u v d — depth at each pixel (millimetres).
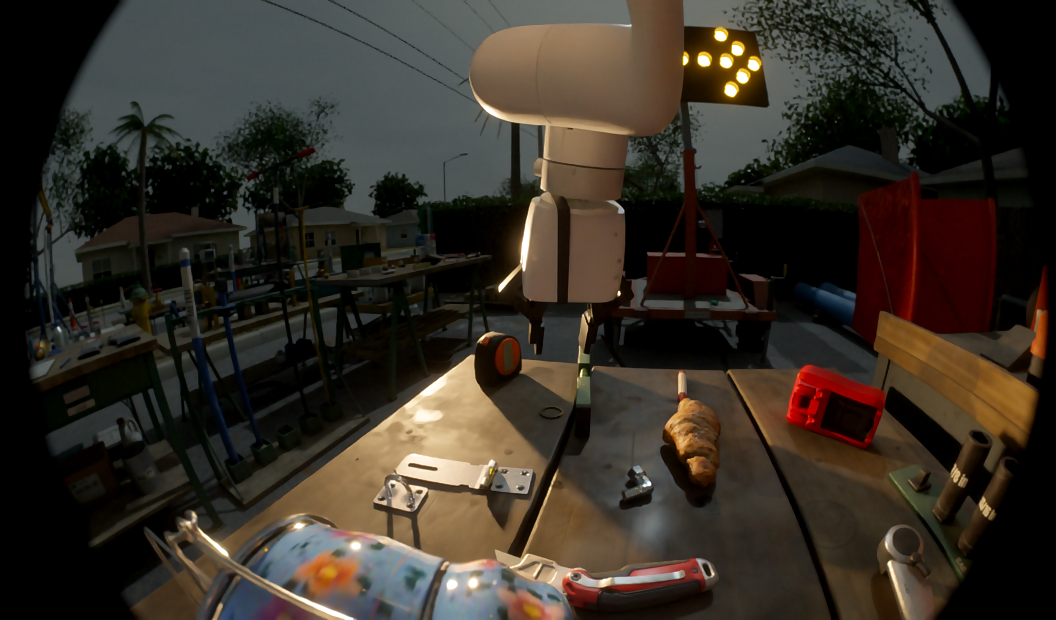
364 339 2478
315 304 1777
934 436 254
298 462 1327
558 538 243
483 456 364
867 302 727
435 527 253
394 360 2171
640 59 142
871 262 703
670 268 3070
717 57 2223
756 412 403
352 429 1704
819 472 256
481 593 76
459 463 347
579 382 457
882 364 439
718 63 2235
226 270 4296
